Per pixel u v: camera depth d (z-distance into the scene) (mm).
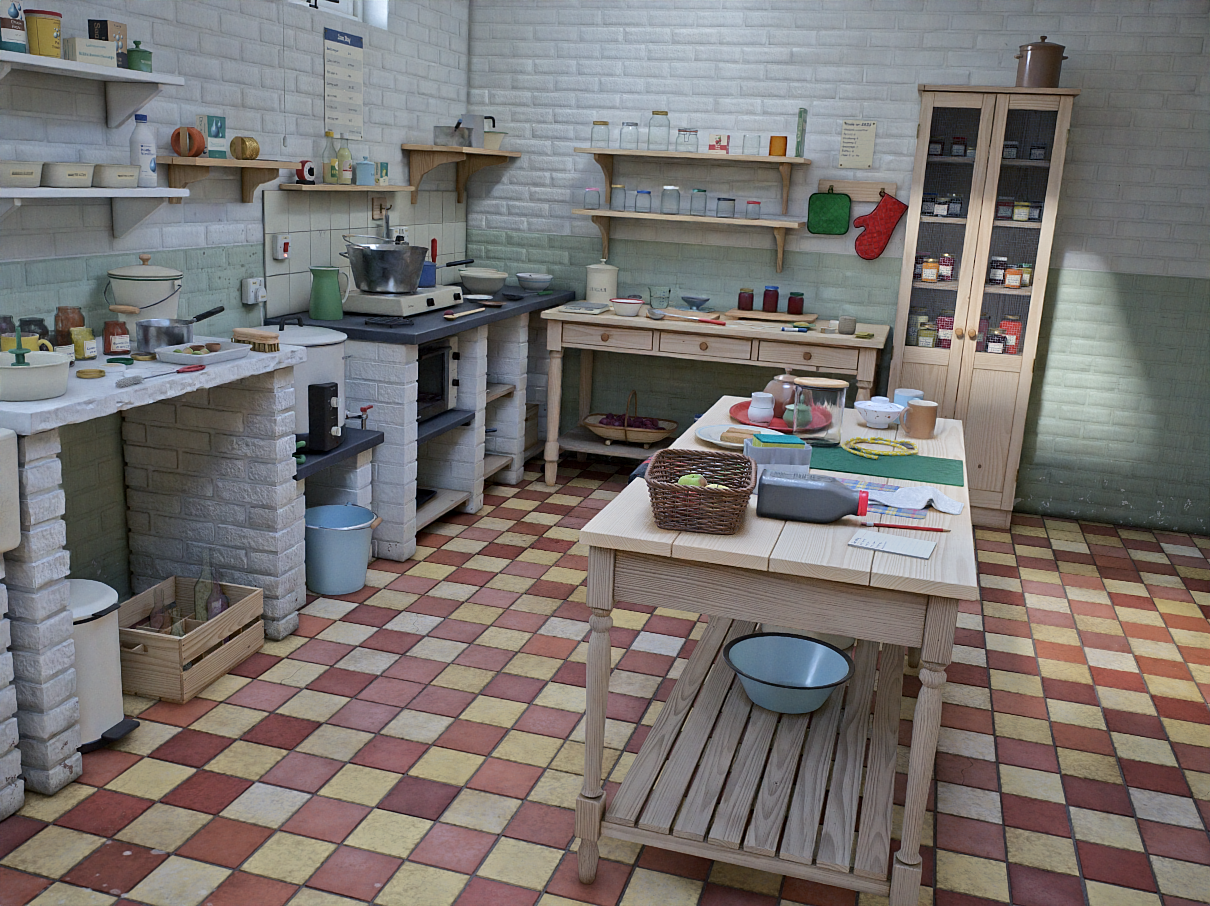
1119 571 4464
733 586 2078
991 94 4556
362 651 3371
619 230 5471
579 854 2306
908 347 4870
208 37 3581
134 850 2357
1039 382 5070
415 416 4082
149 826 2443
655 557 2110
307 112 4182
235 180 3805
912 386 4908
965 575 1968
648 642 3543
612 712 3070
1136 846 2565
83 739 2712
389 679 3198
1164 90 4676
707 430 2911
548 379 5128
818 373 5346
